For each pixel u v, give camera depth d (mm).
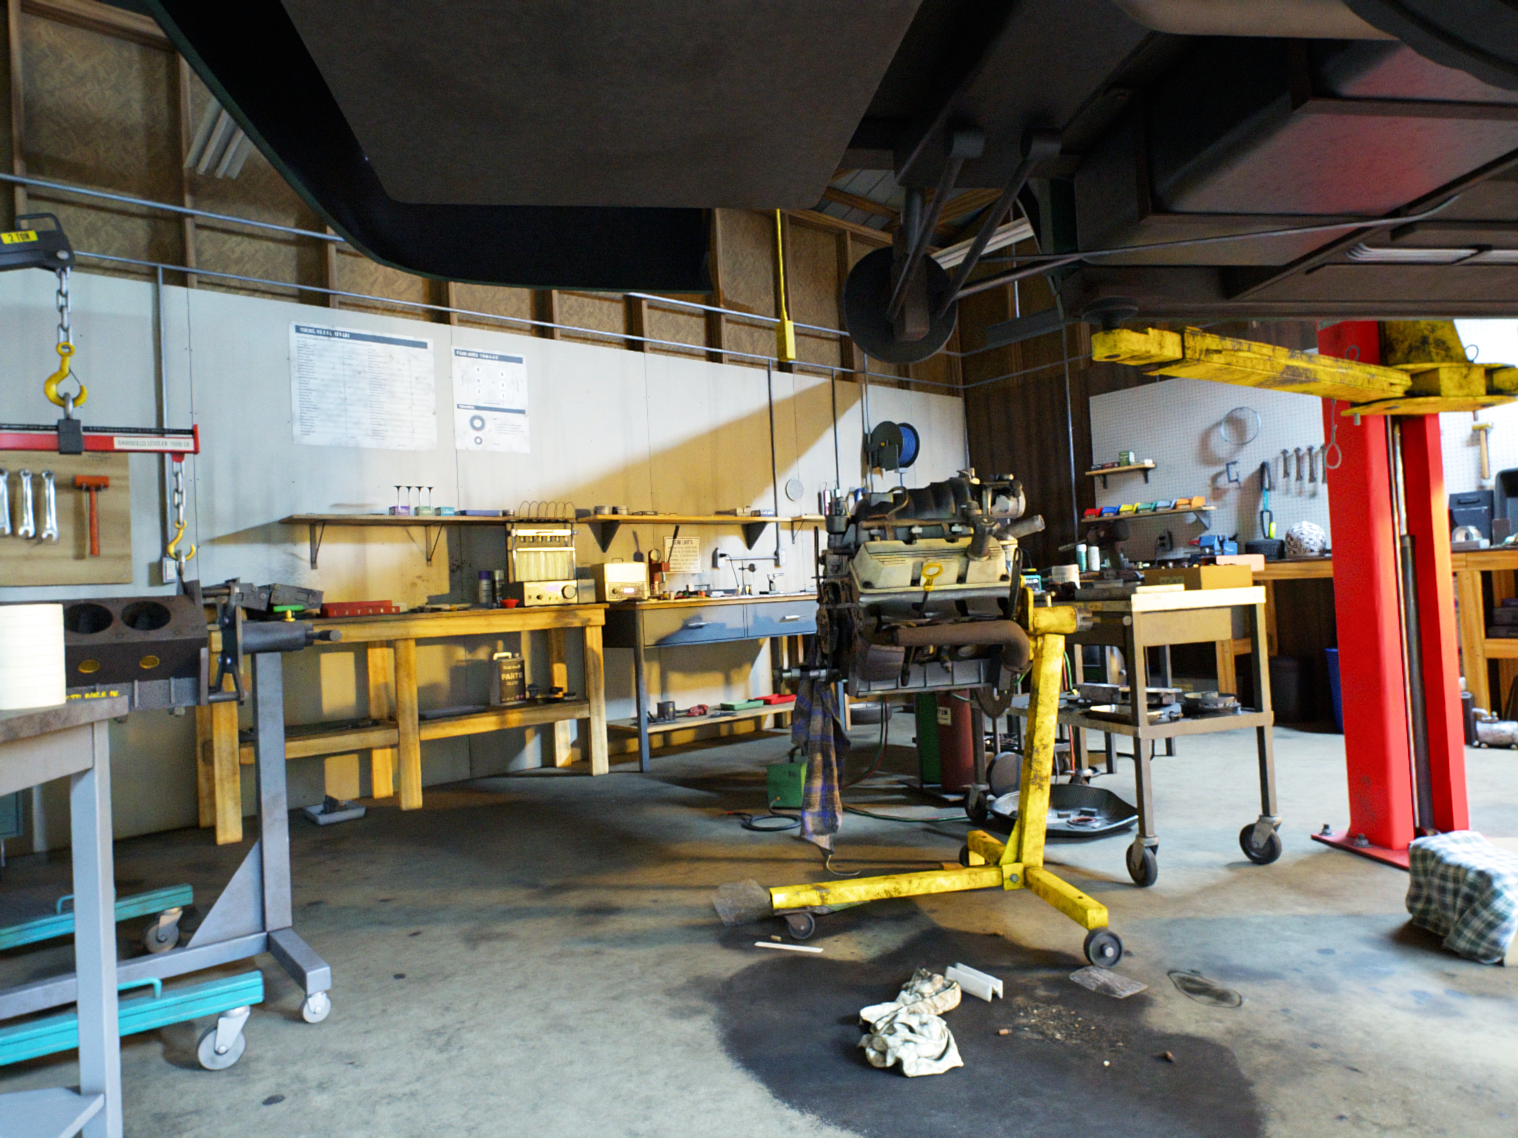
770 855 3279
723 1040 1931
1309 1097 1612
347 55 1098
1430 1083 1635
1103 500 6864
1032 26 1251
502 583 5111
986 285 1974
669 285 2075
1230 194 1530
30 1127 1313
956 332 7832
